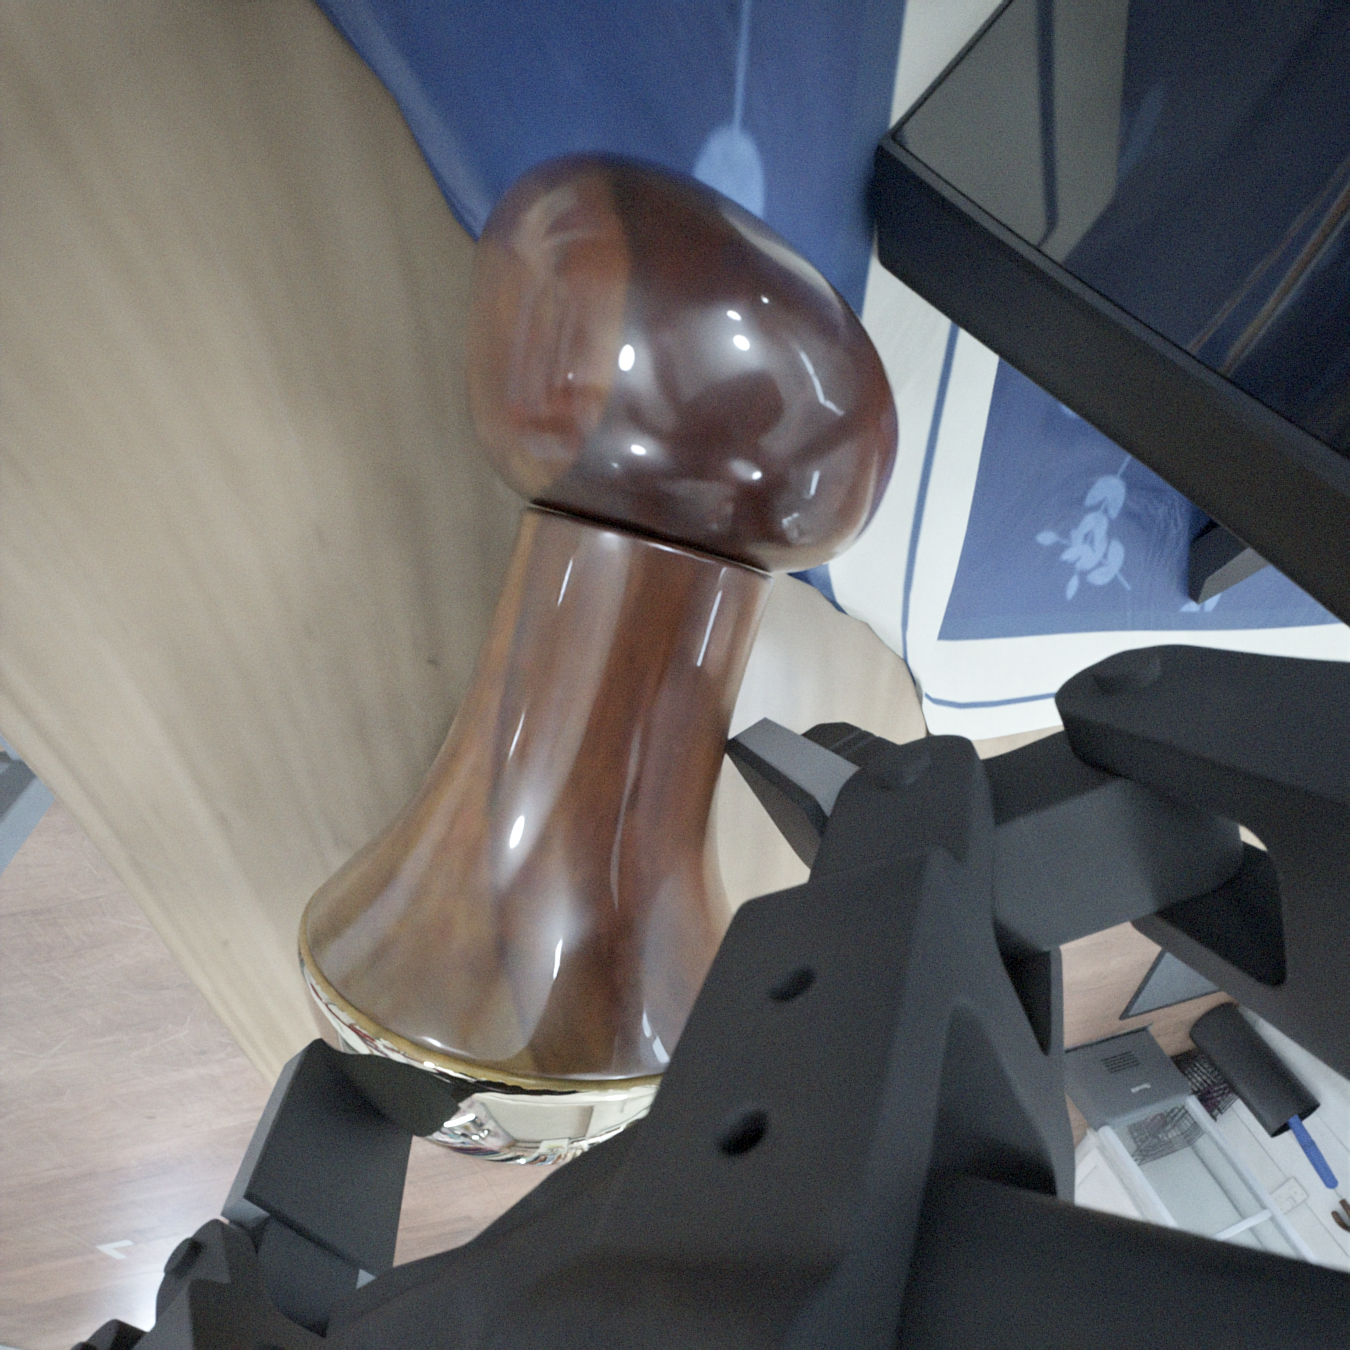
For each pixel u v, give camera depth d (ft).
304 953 0.287
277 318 0.222
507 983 0.267
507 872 0.264
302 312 0.222
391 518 0.275
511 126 0.208
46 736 0.293
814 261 0.247
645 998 0.290
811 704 0.420
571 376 0.166
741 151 0.224
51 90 0.190
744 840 0.490
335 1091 0.330
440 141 0.206
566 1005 0.274
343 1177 0.300
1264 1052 6.770
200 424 0.234
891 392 0.195
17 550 0.245
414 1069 0.266
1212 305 0.173
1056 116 0.202
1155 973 6.127
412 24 0.194
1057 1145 0.171
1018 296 0.203
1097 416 0.202
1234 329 0.169
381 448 0.254
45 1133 3.646
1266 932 0.164
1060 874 0.183
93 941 2.867
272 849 0.381
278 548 0.269
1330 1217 6.724
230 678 0.303
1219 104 0.184
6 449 0.228
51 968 2.889
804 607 0.369
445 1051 0.264
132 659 0.281
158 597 0.268
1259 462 0.166
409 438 0.255
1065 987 5.835
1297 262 0.167
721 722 0.274
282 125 0.200
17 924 2.680
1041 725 0.478
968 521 0.348
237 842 0.370
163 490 0.244
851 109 0.225
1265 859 0.179
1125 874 0.181
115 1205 4.352
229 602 0.278
